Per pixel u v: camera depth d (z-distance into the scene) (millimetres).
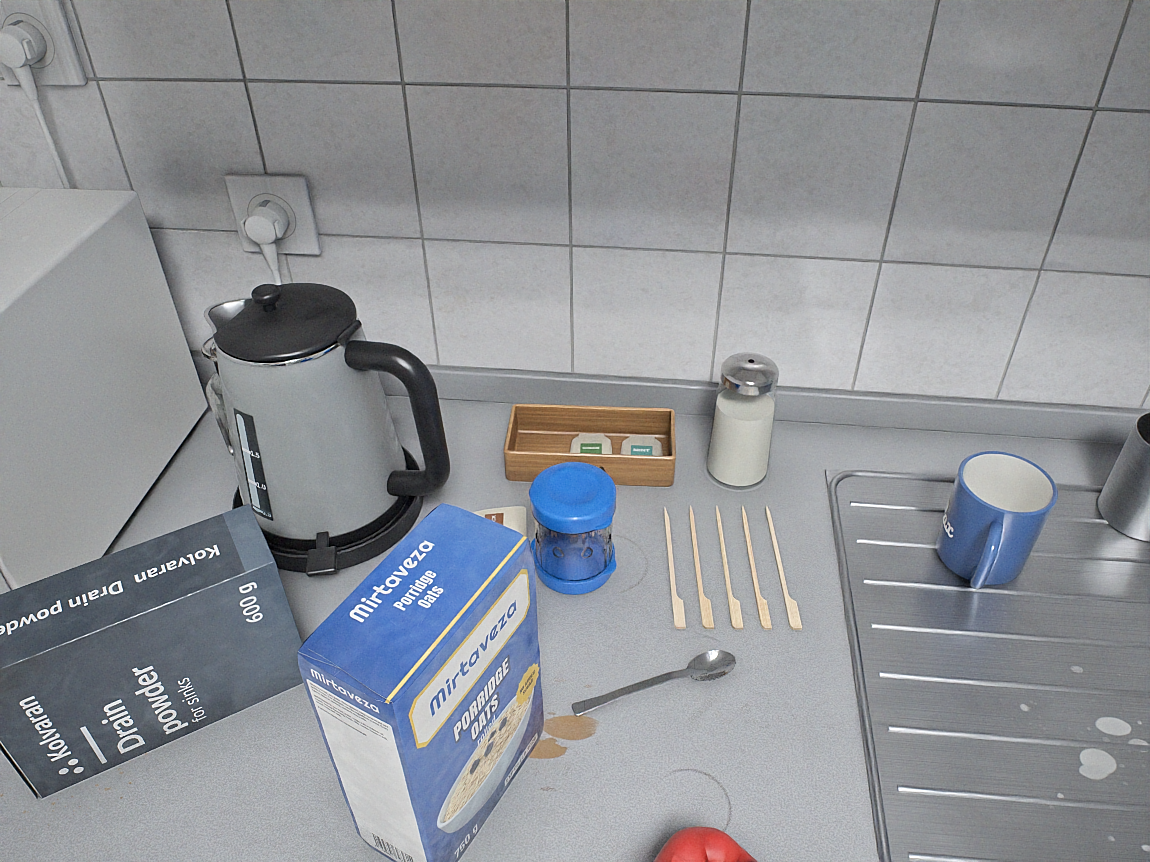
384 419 800
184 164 868
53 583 615
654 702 699
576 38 751
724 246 859
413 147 830
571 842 612
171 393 904
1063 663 718
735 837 613
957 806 625
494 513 850
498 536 544
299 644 688
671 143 799
